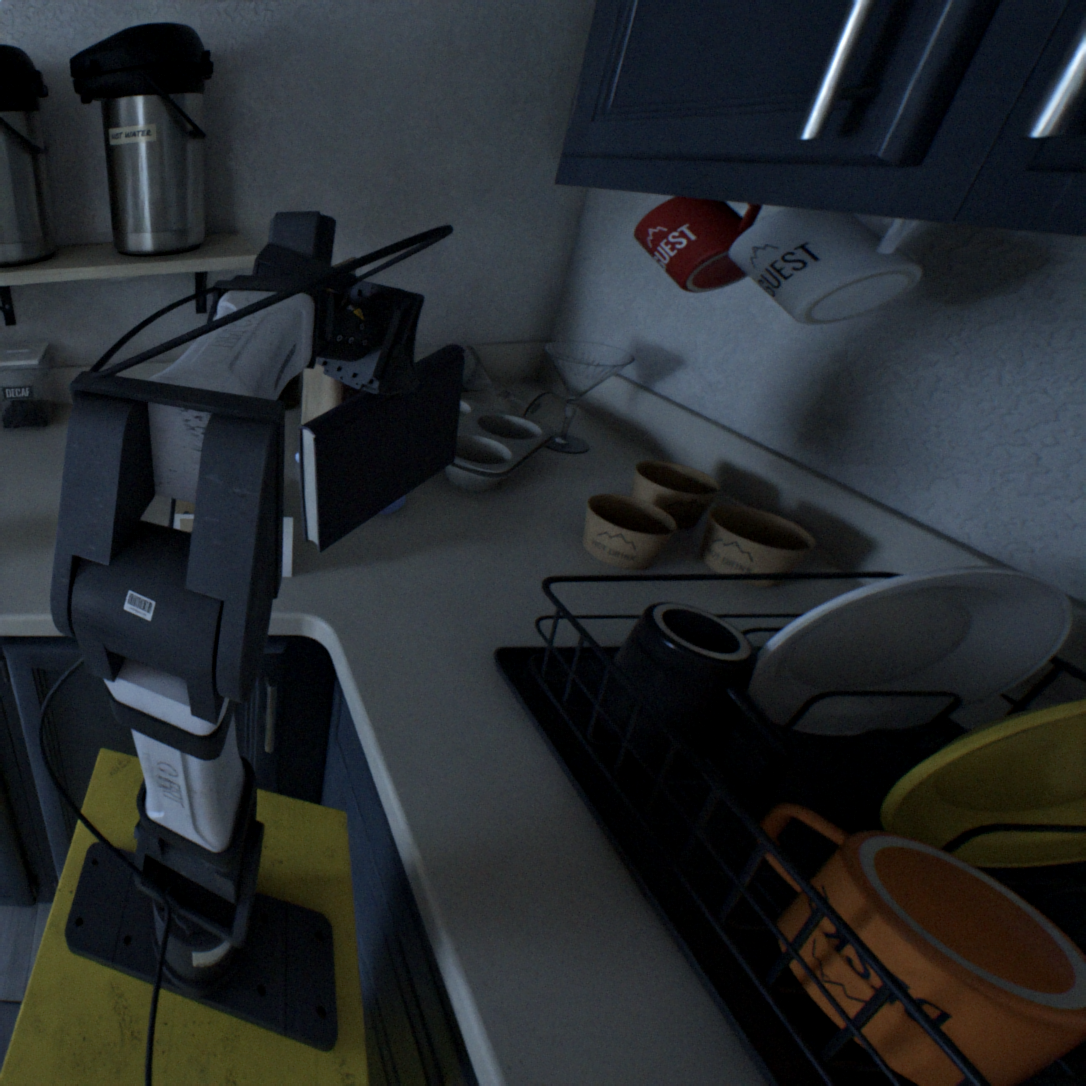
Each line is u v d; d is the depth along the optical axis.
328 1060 0.355
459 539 0.744
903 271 0.473
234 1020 0.374
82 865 0.463
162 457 0.258
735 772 0.459
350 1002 0.377
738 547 0.628
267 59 0.967
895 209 0.375
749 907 0.383
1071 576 0.491
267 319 0.332
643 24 0.546
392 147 1.011
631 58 0.561
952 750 0.321
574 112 0.629
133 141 0.850
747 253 0.556
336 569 0.713
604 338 0.998
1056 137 0.294
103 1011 0.384
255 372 0.271
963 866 0.305
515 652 0.570
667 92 0.524
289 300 0.355
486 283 1.100
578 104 0.622
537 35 0.925
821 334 0.668
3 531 0.846
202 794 0.292
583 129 0.617
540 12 0.912
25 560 0.781
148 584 0.226
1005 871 0.388
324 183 1.045
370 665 0.582
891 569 0.602
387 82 0.969
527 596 0.647
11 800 0.915
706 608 0.611
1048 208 0.310
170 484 0.263
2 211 0.903
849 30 0.352
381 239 1.080
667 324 0.872
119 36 0.804
